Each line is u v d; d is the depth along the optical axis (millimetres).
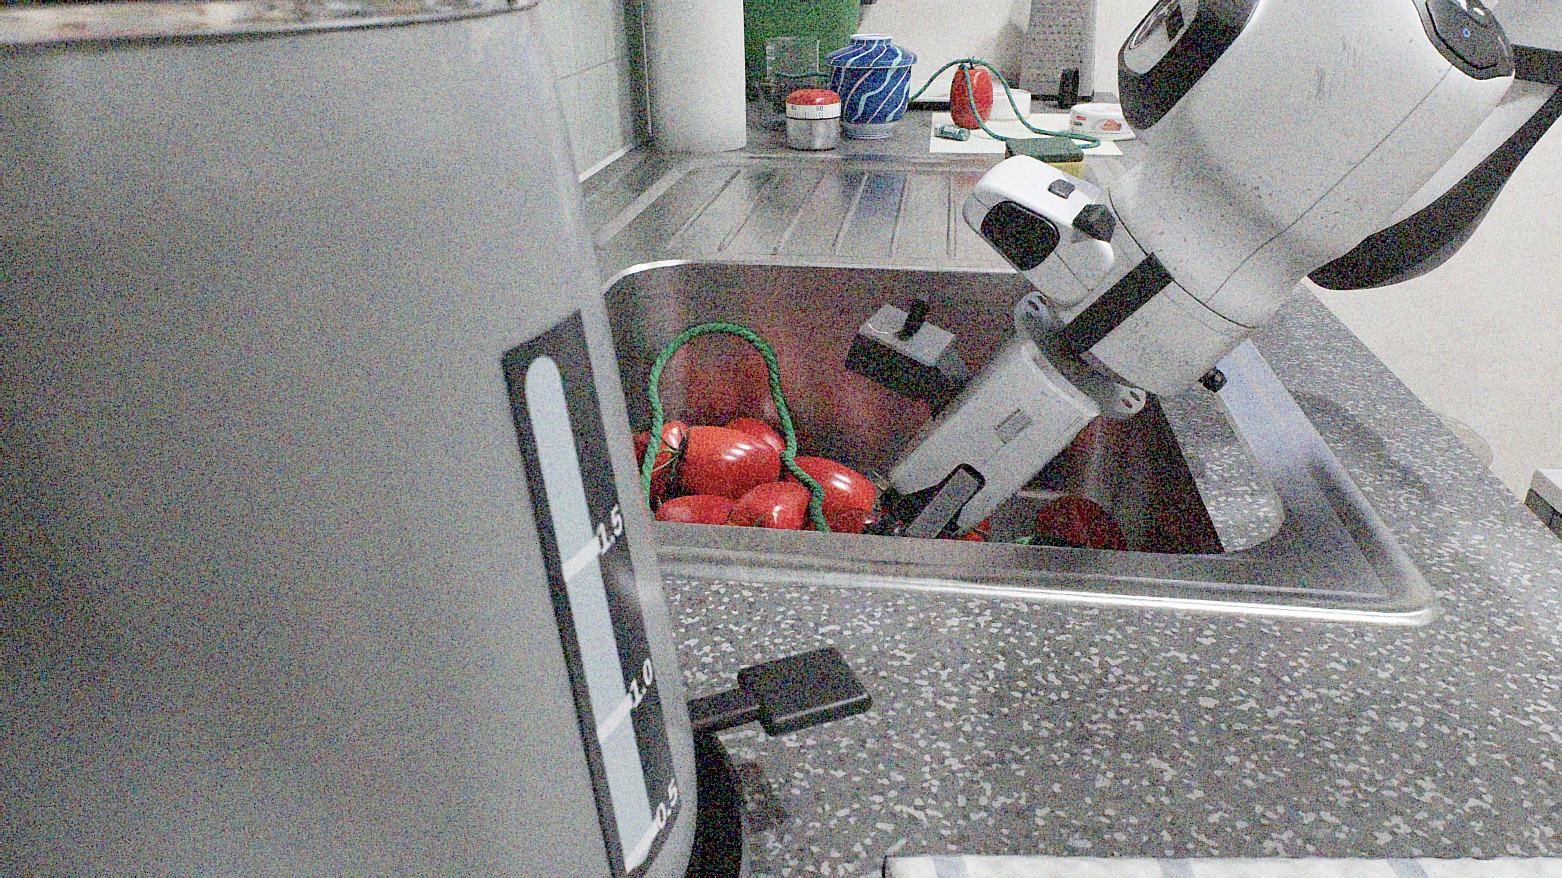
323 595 151
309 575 149
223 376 137
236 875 158
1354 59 369
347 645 155
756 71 1561
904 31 1643
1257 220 402
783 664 287
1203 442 504
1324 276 515
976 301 773
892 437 820
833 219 930
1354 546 412
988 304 772
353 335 145
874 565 401
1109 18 1594
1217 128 403
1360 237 410
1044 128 1331
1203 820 289
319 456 146
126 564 140
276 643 150
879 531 526
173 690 147
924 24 1635
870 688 341
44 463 134
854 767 309
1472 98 369
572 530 181
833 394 814
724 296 800
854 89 1238
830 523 636
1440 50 362
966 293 772
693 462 713
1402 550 407
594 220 910
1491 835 283
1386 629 367
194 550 142
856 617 377
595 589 188
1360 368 587
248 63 131
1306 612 372
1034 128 1300
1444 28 362
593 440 186
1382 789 298
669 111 1191
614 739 197
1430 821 287
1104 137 1242
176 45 126
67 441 134
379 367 148
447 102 150
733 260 792
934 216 935
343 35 137
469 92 154
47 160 123
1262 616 374
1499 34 379
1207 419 527
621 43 1186
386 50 142
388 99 143
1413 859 274
